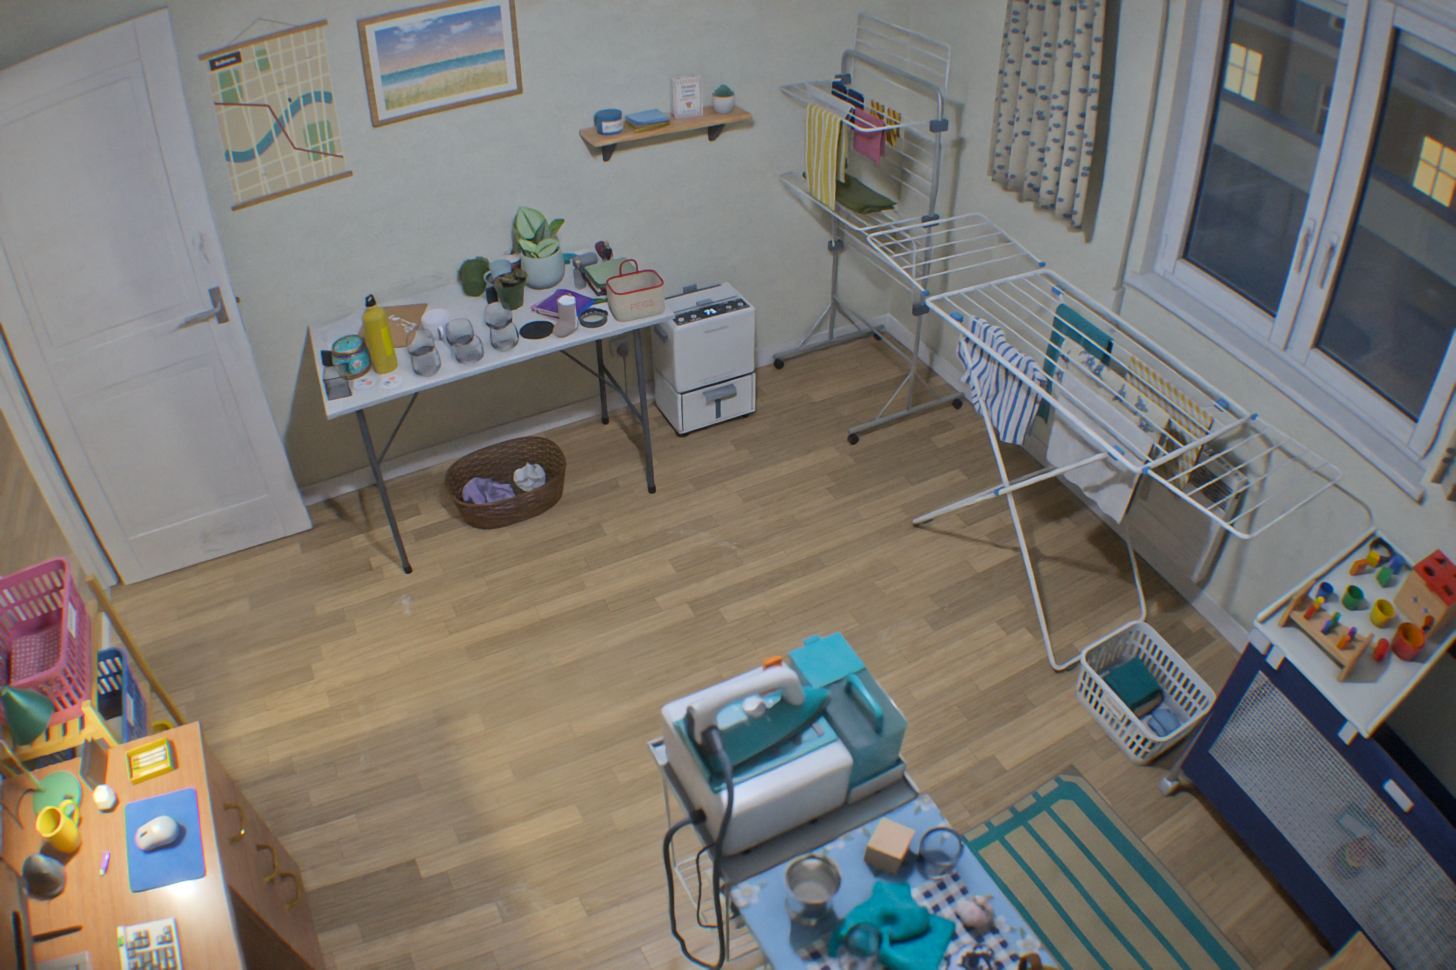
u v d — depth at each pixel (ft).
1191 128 8.087
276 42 8.095
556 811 8.197
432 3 8.629
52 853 4.952
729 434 12.466
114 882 4.870
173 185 7.963
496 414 12.138
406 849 7.817
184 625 9.862
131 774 5.544
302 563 10.693
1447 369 6.136
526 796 8.318
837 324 13.915
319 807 8.108
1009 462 11.919
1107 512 8.195
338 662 9.528
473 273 10.281
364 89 8.882
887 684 9.272
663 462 12.047
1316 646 6.175
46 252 7.625
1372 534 7.089
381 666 9.503
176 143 7.731
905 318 13.887
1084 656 8.659
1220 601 9.442
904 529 11.010
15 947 3.867
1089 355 8.448
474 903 7.423
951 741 8.692
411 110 9.214
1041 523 11.018
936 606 10.061
